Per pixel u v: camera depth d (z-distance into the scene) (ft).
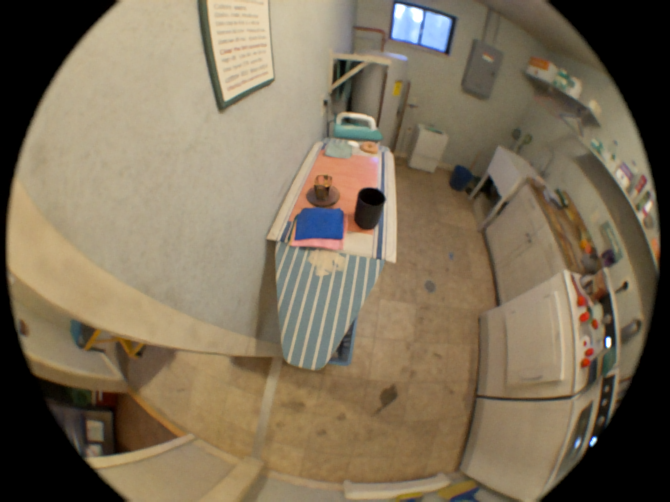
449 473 1.841
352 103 5.324
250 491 1.248
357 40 4.042
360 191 1.784
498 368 2.715
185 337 0.824
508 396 2.025
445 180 7.322
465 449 2.154
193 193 0.841
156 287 0.662
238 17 0.462
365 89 4.532
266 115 1.332
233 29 0.505
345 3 1.890
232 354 1.396
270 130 1.485
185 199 0.792
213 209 1.047
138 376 2.773
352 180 2.397
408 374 3.588
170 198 0.688
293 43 1.190
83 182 0.223
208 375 3.322
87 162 0.216
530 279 3.100
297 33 1.149
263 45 0.819
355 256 1.822
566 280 1.603
